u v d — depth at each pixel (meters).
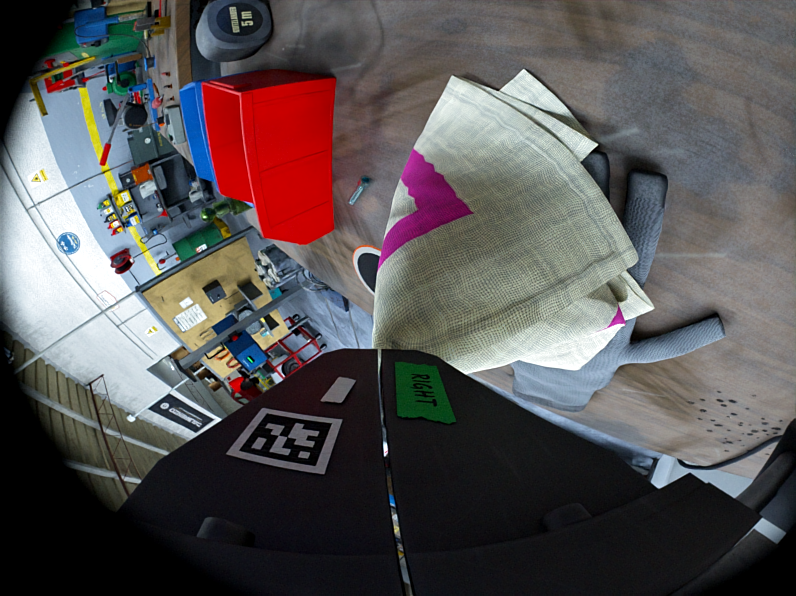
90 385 2.339
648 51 0.093
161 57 0.421
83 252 2.245
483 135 0.144
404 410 0.050
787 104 0.069
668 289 0.144
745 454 0.149
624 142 0.122
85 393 2.160
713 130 0.096
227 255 2.254
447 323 0.093
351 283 0.335
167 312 1.809
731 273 0.119
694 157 0.107
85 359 2.332
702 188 0.111
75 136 1.645
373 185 0.227
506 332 0.093
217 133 0.209
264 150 0.177
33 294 1.468
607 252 0.110
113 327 2.907
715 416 0.160
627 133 0.119
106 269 2.682
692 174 0.111
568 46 0.110
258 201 0.195
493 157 0.135
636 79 0.103
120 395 2.996
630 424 0.217
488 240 0.108
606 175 0.125
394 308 0.094
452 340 0.089
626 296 0.130
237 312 2.382
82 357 2.276
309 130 0.200
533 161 0.126
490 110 0.141
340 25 0.161
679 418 0.182
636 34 0.091
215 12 0.140
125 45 0.582
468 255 0.104
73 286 2.136
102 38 0.332
